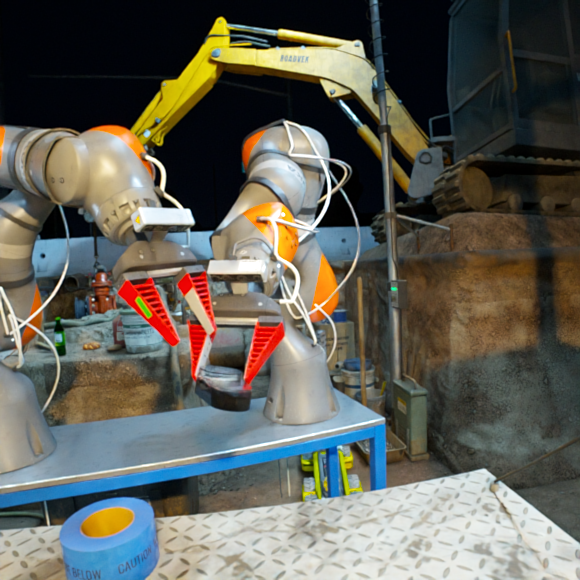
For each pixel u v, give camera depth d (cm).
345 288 508.1
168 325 52.0
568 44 312.6
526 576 50.1
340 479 215.2
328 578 53.6
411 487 76.5
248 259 67.1
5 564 56.9
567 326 246.9
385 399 323.8
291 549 60.5
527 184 302.7
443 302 261.5
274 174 84.1
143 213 51.9
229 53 446.8
